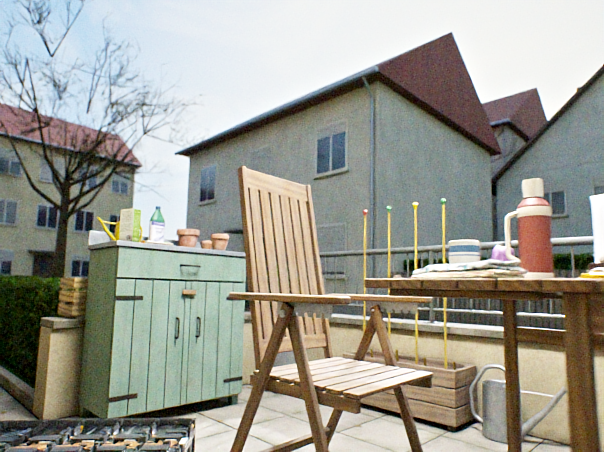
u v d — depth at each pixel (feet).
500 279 2.797
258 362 4.861
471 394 7.722
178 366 7.934
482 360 8.190
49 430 5.731
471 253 3.625
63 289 8.624
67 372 7.893
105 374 7.169
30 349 10.482
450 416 7.533
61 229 37.388
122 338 7.218
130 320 7.335
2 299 14.088
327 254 11.695
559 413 7.218
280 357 10.067
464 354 8.449
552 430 7.270
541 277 4.008
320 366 5.120
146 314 7.549
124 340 7.240
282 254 5.600
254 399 4.472
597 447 2.460
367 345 5.663
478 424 8.017
